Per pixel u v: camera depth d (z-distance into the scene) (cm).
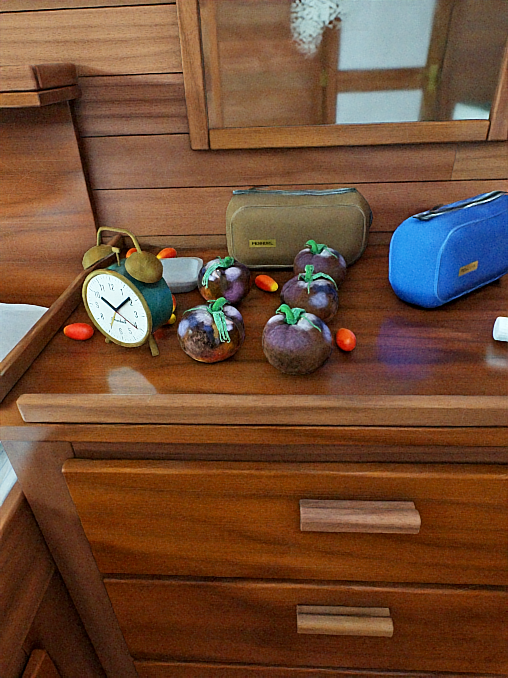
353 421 43.4
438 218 56.8
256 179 79.9
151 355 55.8
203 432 45.2
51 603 63.5
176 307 66.3
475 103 71.0
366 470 47.9
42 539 60.3
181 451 50.0
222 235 85.7
